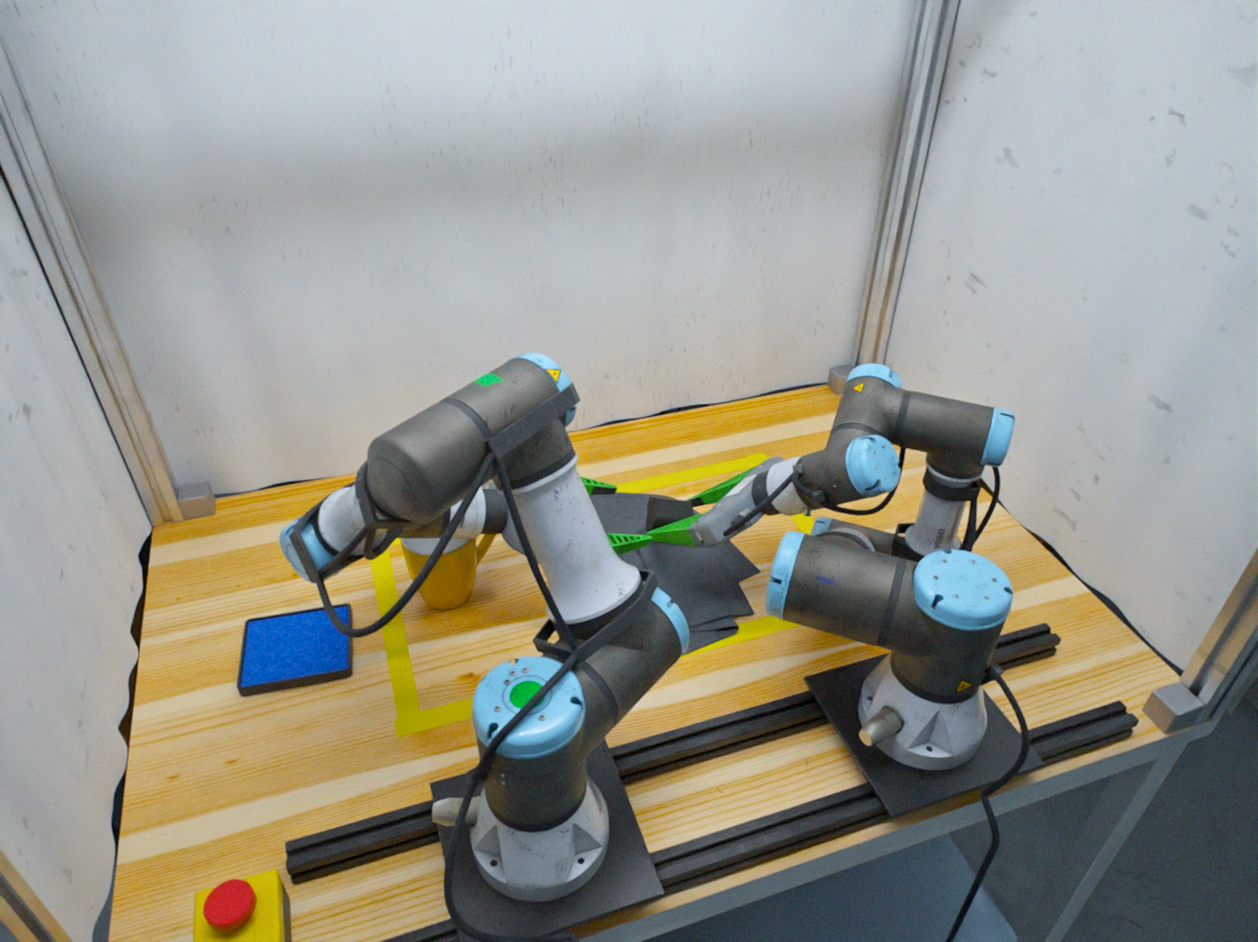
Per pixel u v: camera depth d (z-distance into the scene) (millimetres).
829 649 1080
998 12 1134
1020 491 1255
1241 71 854
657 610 814
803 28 1185
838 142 1299
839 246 1405
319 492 1304
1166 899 1743
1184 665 1058
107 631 992
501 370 736
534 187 1187
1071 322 1113
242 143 1035
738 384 1498
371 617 1112
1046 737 954
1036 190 1123
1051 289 1142
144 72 969
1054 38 1048
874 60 1238
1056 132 1075
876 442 921
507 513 1031
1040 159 1105
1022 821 1870
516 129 1138
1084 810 1892
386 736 974
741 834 857
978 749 928
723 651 1076
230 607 1122
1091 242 1064
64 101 959
